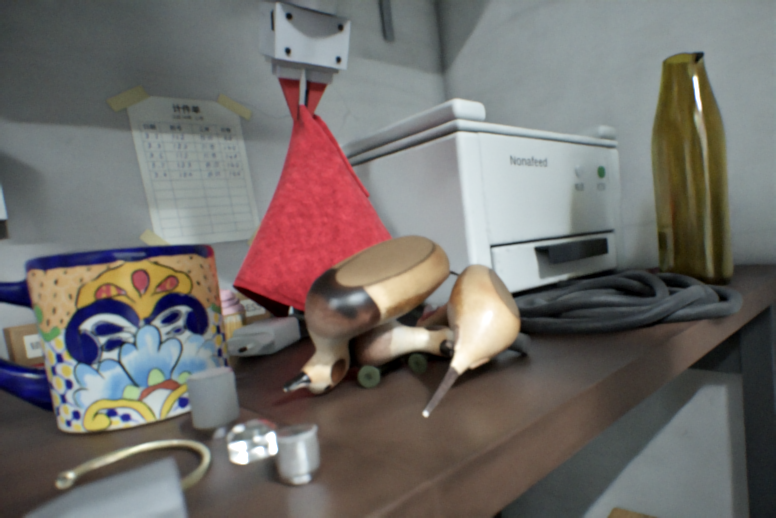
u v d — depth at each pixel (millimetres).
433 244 299
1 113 558
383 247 286
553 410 222
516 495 201
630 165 827
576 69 867
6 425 288
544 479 1055
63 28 600
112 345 252
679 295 368
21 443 252
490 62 991
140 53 659
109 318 251
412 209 599
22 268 570
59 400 258
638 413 883
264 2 459
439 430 210
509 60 960
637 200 827
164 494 136
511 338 271
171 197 683
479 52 1006
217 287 306
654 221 813
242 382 331
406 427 218
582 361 295
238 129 752
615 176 769
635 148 817
